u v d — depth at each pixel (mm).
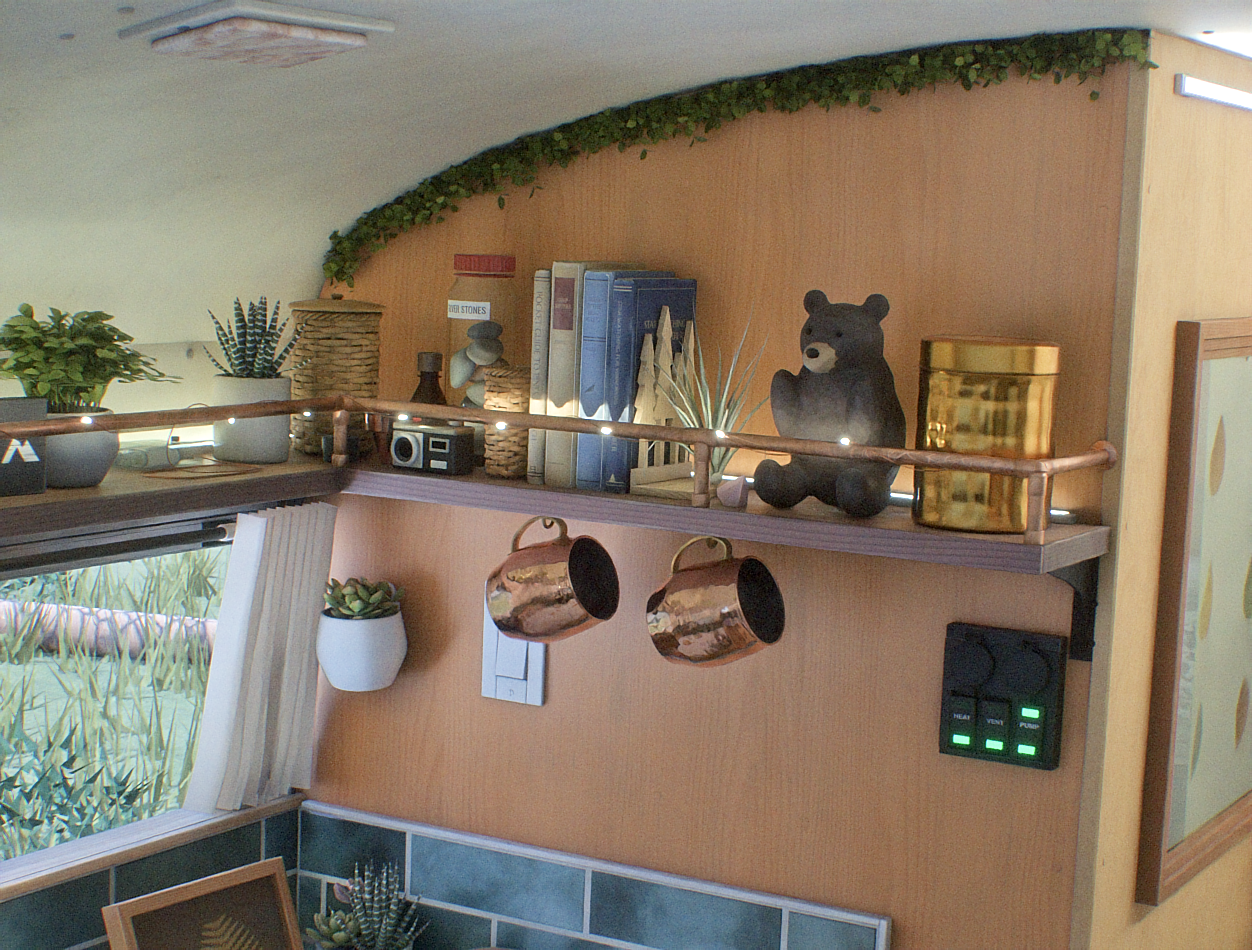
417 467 2079
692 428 1914
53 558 1980
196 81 1652
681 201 2083
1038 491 1764
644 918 2160
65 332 1895
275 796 2287
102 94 1629
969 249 1949
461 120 1995
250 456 2087
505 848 2230
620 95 2018
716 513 1901
